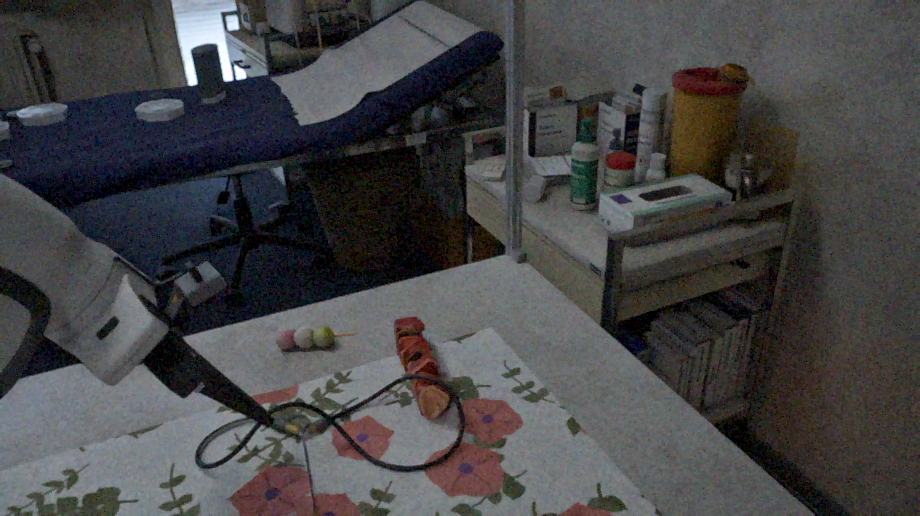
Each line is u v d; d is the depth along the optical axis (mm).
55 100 3202
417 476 790
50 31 3085
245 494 773
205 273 692
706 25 1623
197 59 2171
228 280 2608
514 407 883
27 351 553
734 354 1608
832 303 1489
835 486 1595
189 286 681
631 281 1318
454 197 2518
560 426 853
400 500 761
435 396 858
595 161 1475
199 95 2240
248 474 798
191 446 838
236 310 2435
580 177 1487
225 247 2827
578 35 2069
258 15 3065
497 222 1667
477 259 2605
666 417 866
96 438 858
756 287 1670
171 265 2713
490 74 2289
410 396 905
